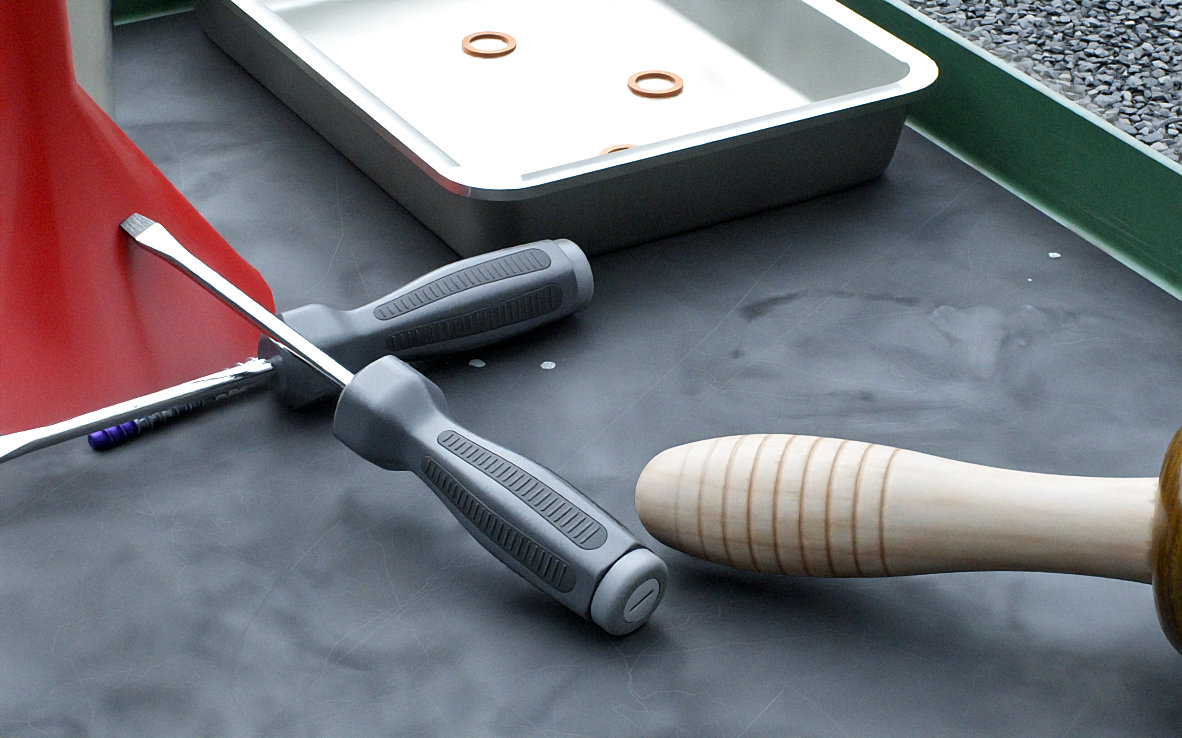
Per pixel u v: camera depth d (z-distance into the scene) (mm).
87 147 808
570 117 972
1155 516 677
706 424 806
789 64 985
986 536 701
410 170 891
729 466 721
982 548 702
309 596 729
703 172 890
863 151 923
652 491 730
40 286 799
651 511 731
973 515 701
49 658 704
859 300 871
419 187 890
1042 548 698
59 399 798
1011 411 815
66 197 803
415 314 814
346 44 1022
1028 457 794
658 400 817
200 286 793
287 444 793
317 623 719
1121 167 887
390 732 681
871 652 713
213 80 1001
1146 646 717
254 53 983
